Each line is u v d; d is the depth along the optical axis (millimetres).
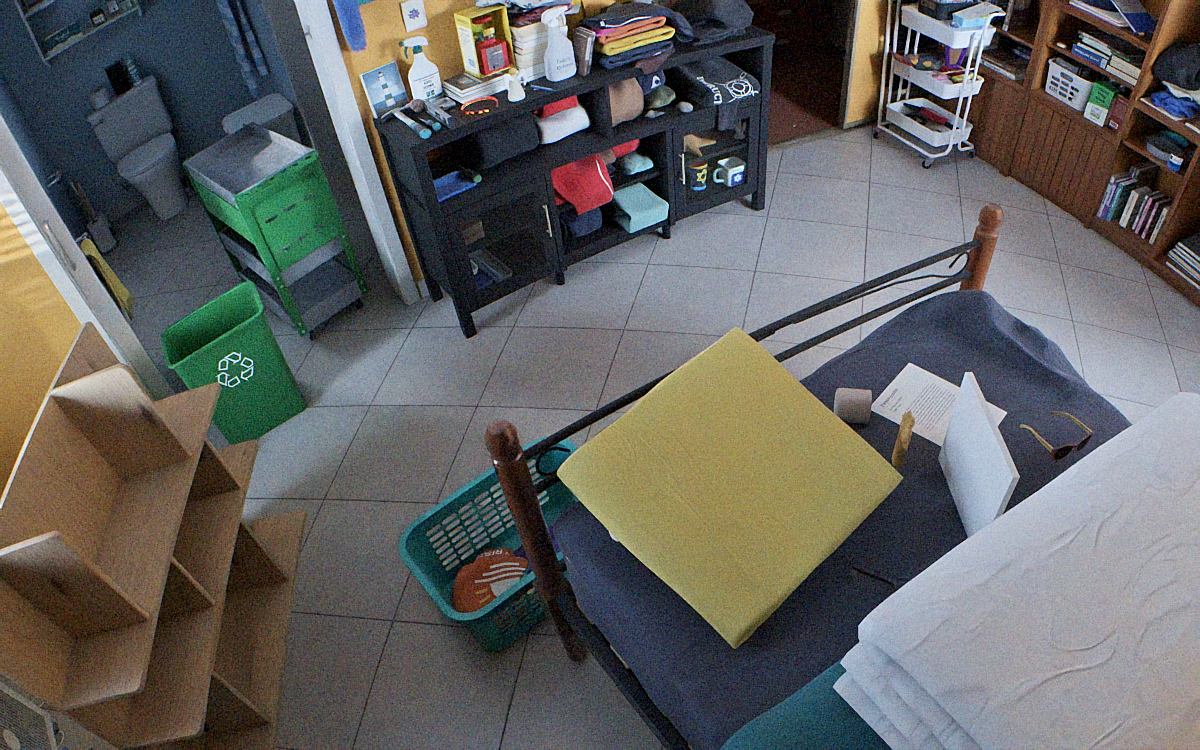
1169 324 2999
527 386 2620
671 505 1455
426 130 1919
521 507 1550
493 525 2267
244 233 2205
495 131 2145
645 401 1478
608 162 2552
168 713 1671
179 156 3277
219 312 2190
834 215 3130
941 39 2764
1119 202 3081
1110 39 2529
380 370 2648
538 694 2164
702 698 1479
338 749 2069
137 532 1578
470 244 2453
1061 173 3143
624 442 1452
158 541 1569
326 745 2071
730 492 1487
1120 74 2561
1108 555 1218
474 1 1901
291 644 2187
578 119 2299
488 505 2198
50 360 1835
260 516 2370
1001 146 3287
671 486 1460
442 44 1975
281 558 2285
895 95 3457
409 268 2663
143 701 1679
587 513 1619
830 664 1511
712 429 1496
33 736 1983
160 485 1636
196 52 2820
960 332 1900
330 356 2683
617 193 2722
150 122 2861
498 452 1389
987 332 1867
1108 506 1263
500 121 2042
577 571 1624
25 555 1169
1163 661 1149
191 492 1891
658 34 2114
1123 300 3035
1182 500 1279
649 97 2438
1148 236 3158
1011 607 1167
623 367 2669
